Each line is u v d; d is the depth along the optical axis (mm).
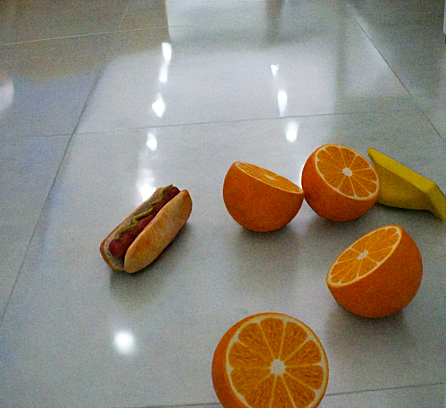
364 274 598
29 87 1295
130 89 1235
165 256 766
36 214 866
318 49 1364
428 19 1526
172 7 1751
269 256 752
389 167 794
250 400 498
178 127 1070
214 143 1010
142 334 653
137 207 781
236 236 791
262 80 1226
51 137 1075
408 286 599
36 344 647
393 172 787
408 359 596
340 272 640
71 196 901
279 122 1060
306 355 528
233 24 1563
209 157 971
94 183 928
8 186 940
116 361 622
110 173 950
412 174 766
